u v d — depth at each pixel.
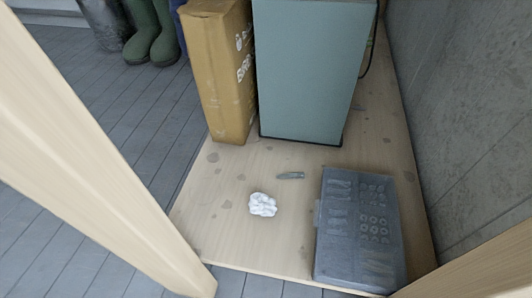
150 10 1.137
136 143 0.823
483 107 0.351
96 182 0.182
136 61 1.119
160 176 0.733
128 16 1.186
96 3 1.068
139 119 0.899
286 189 0.495
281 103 0.483
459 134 0.398
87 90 1.029
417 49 0.618
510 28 0.322
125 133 0.855
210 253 0.419
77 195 0.190
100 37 1.182
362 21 0.344
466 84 0.398
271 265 0.403
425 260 0.399
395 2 0.871
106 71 1.121
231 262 0.409
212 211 0.470
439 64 0.495
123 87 1.033
